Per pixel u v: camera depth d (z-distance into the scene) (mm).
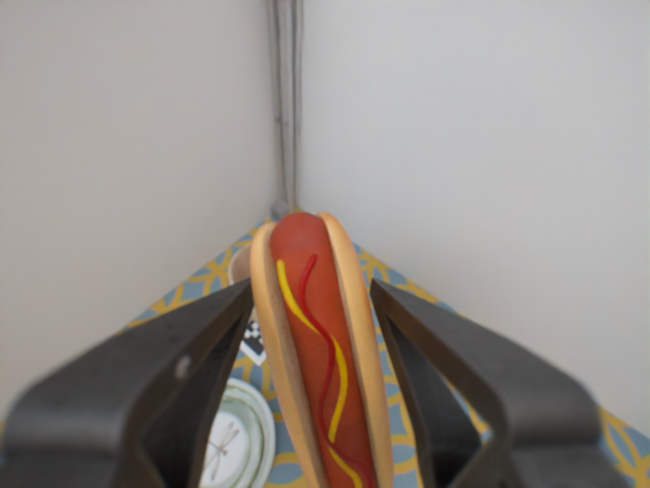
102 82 144
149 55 154
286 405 104
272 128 272
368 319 103
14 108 123
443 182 214
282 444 215
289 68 220
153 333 63
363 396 108
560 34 127
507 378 52
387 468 115
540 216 184
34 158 138
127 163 177
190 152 211
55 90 131
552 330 236
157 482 53
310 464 109
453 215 228
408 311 84
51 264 173
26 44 115
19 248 154
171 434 70
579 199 163
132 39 144
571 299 207
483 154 182
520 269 219
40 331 192
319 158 289
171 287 282
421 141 205
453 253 253
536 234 193
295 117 263
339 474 111
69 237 173
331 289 97
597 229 167
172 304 276
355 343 99
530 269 213
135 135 172
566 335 230
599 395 248
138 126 170
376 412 107
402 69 181
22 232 151
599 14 116
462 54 155
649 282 166
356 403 108
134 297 248
